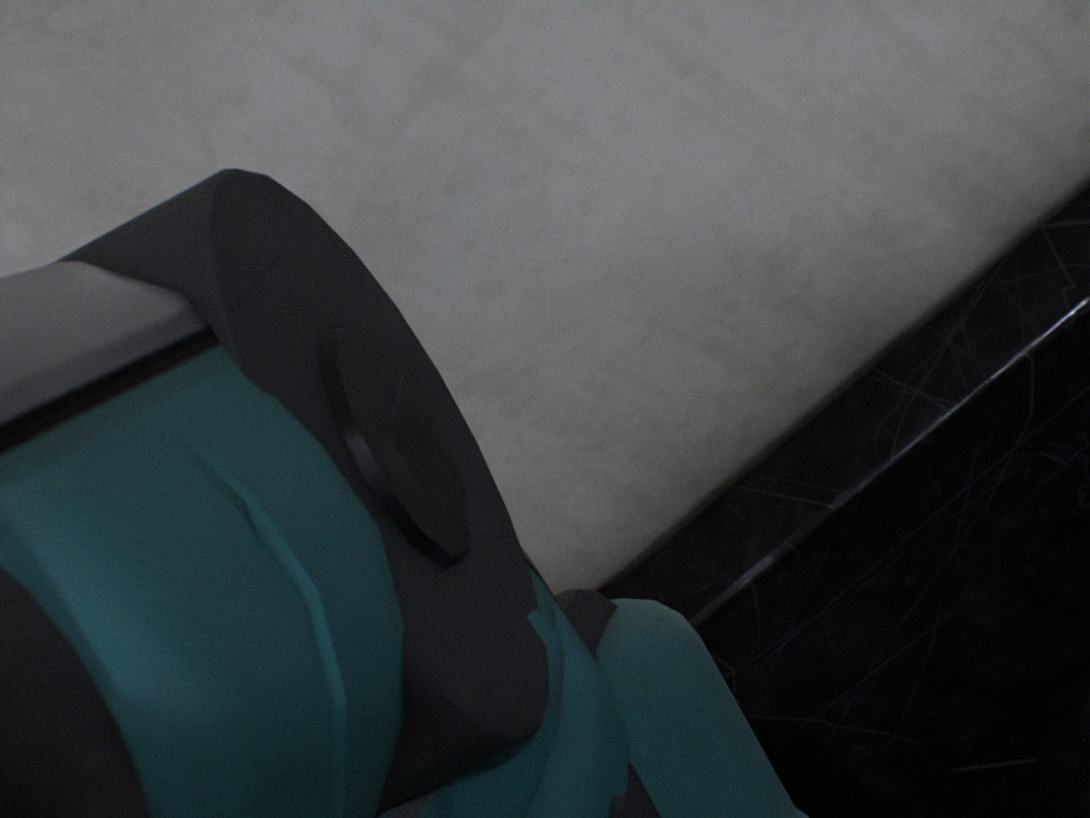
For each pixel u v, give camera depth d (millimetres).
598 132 455
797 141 475
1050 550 556
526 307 479
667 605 533
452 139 444
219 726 73
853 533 526
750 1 447
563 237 470
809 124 473
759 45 455
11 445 73
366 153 439
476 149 447
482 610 101
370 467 96
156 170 425
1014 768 599
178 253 94
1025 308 507
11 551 71
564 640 110
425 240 458
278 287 98
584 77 445
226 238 95
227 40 412
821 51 461
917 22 465
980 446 521
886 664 565
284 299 98
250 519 82
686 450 526
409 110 436
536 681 103
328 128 432
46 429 75
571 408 504
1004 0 469
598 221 471
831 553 528
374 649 87
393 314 109
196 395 85
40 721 66
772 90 463
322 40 419
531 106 445
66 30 400
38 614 68
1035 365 509
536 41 435
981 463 525
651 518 537
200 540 77
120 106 413
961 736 597
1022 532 548
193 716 72
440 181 450
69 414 77
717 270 491
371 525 91
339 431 96
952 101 482
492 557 106
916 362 518
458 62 432
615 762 109
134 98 413
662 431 519
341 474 92
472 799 102
